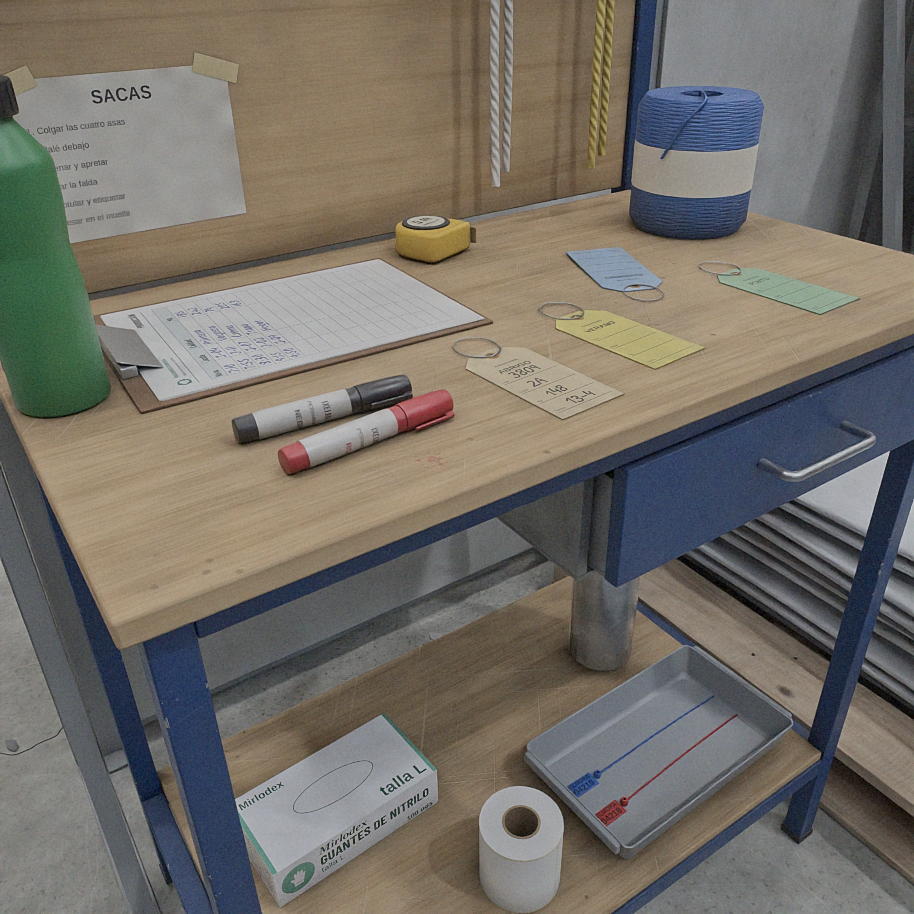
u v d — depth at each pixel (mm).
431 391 664
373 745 1152
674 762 1192
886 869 1274
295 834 1038
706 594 1601
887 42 1717
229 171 888
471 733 1250
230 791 567
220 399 659
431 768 1118
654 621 1472
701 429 697
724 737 1230
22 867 1302
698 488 725
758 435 743
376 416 587
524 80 1043
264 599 514
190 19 808
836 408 800
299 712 1291
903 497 983
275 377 686
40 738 1516
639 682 1282
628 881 1048
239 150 886
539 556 1943
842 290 839
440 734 1250
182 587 464
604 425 612
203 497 540
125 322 789
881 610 1324
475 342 745
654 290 849
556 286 864
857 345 741
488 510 593
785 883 1258
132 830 1354
